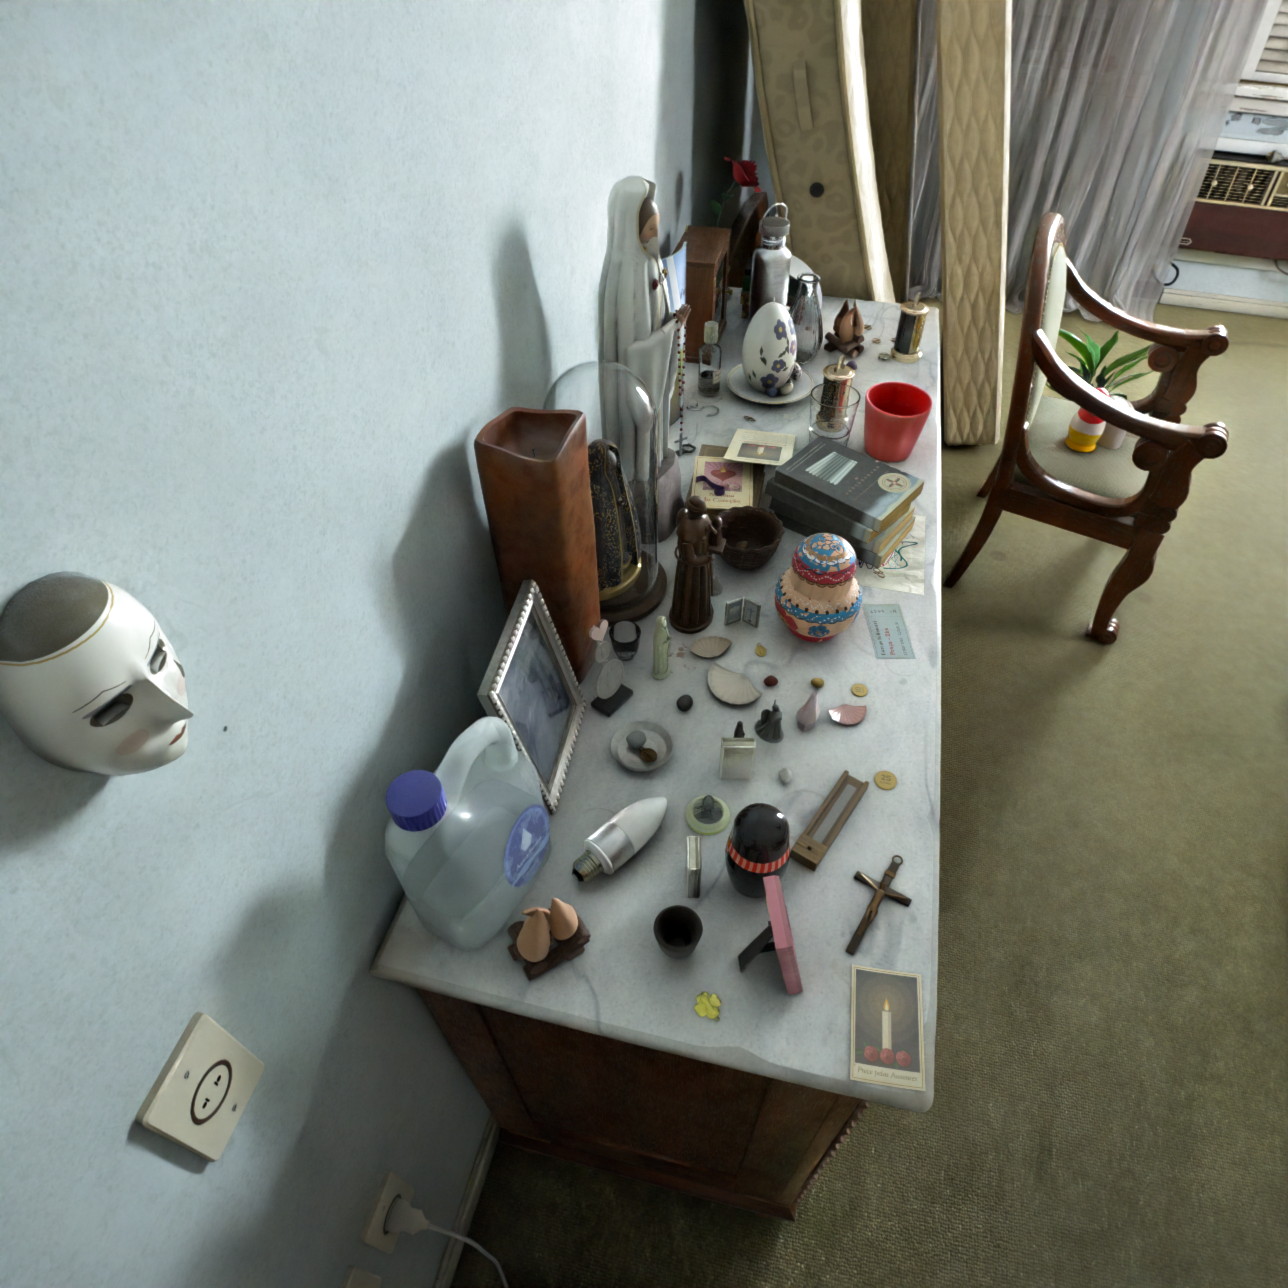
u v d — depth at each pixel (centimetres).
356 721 72.0
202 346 46.9
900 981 76.7
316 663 64.4
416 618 80.2
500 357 89.2
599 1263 126.4
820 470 117.9
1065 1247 126.1
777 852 76.3
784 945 68.2
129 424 42.8
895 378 153.3
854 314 156.8
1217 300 350.8
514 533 86.3
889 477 116.0
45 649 36.8
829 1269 125.3
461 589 89.6
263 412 53.2
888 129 232.7
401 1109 96.5
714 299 149.7
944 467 272.2
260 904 62.0
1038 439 211.1
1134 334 209.6
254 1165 66.3
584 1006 75.8
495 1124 136.2
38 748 39.5
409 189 65.5
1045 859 173.6
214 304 47.3
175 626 48.7
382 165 61.2
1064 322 344.9
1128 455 204.4
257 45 46.4
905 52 218.2
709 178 186.1
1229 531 248.1
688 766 94.1
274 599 57.8
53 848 42.4
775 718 93.9
